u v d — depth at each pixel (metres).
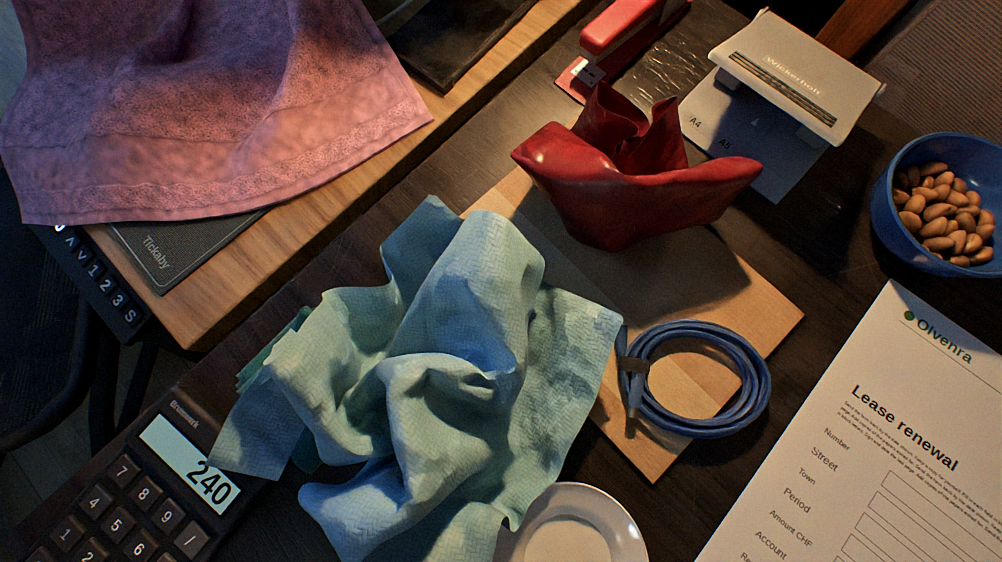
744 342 0.298
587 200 0.275
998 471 0.289
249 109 0.363
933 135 0.306
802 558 0.277
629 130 0.299
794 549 0.279
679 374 0.306
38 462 0.998
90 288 0.371
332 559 0.282
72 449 1.004
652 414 0.288
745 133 0.347
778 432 0.298
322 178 0.350
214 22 0.391
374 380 0.242
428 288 0.262
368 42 0.375
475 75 0.381
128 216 0.340
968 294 0.322
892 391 0.304
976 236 0.302
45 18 0.366
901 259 0.309
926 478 0.289
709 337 0.301
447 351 0.279
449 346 0.277
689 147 0.358
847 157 0.353
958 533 0.280
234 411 0.266
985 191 0.320
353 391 0.265
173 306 0.329
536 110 0.370
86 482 0.297
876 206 0.309
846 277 0.327
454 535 0.234
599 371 0.272
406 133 0.361
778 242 0.335
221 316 0.328
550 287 0.319
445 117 0.370
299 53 0.341
